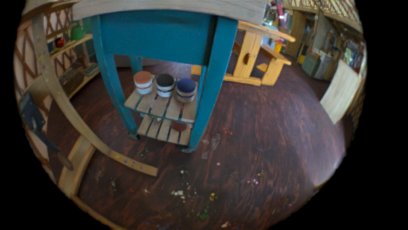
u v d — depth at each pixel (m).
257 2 0.121
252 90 1.192
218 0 0.130
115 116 0.689
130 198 0.218
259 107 0.945
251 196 0.250
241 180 0.373
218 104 0.965
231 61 1.889
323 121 0.574
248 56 1.092
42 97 0.088
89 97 0.761
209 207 0.234
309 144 0.423
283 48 3.549
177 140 0.487
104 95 0.842
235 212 0.171
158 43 0.241
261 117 0.829
